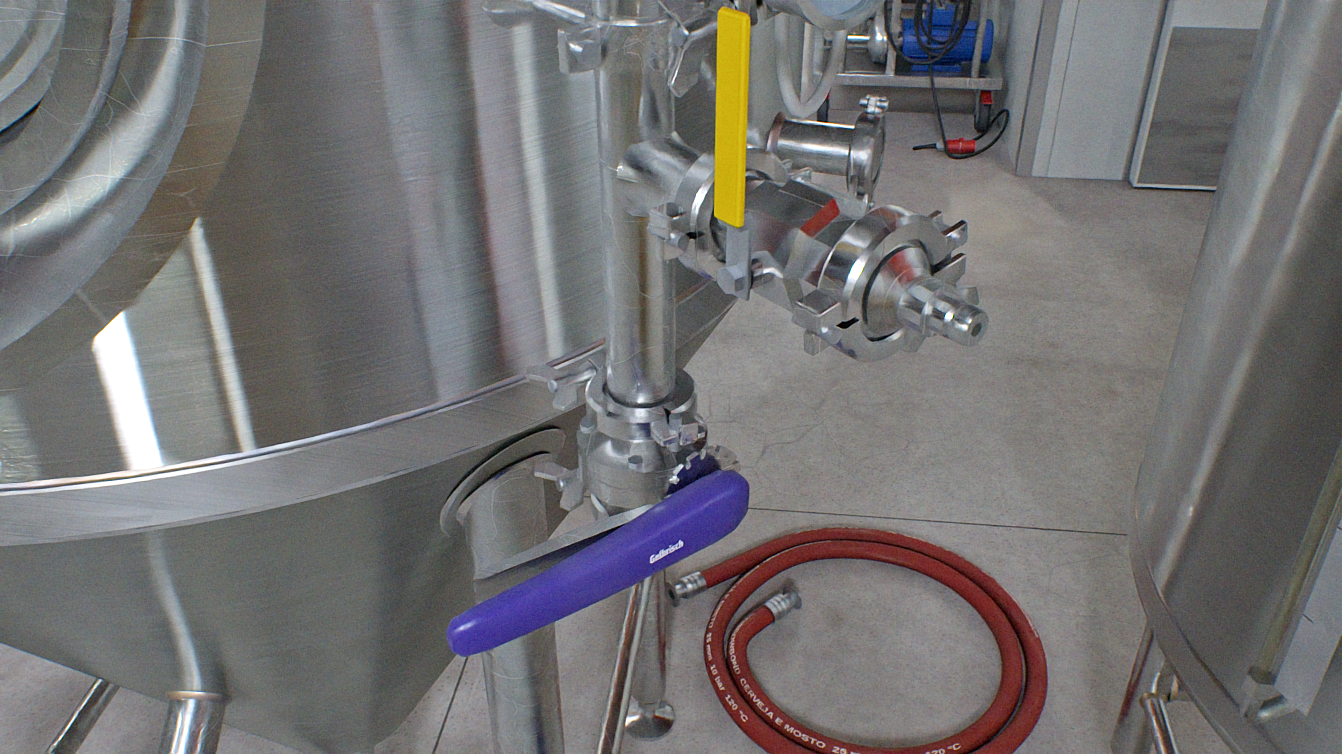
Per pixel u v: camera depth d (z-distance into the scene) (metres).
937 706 2.027
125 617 0.820
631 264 0.589
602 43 0.528
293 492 0.688
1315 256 0.919
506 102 0.640
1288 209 0.952
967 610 2.225
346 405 0.675
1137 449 2.658
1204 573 1.111
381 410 0.687
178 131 0.565
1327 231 0.902
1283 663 0.953
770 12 0.485
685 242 0.507
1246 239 1.026
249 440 0.661
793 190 0.488
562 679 2.084
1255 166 1.016
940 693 2.052
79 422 0.627
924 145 4.160
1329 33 0.892
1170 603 1.181
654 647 1.868
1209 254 1.132
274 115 0.576
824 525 2.438
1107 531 2.417
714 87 0.770
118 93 0.570
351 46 0.577
